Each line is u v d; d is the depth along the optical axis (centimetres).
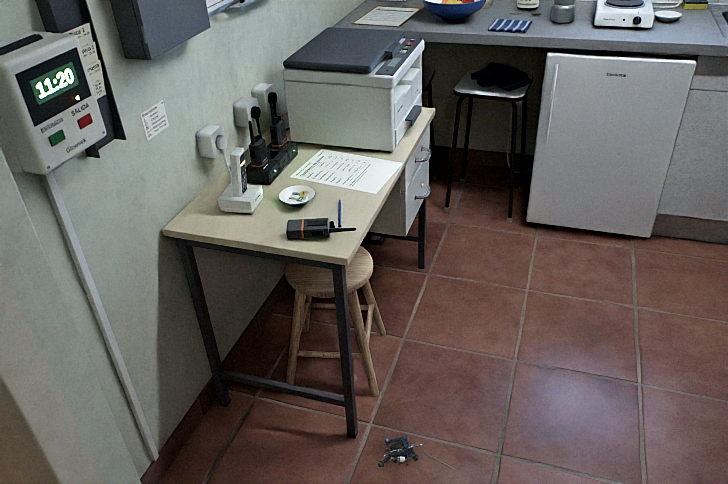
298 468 189.7
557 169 270.8
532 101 320.4
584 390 210.0
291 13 229.6
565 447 191.5
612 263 268.0
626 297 248.9
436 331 237.5
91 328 150.1
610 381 212.8
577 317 240.4
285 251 159.3
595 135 257.0
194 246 172.1
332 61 191.8
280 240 162.1
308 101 199.5
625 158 258.4
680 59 232.2
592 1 283.6
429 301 252.5
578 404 205.2
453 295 254.9
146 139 159.7
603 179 266.6
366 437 198.4
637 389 209.4
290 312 250.8
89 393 108.2
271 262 244.4
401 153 201.1
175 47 165.8
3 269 87.1
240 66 199.7
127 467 122.0
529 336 232.9
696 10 263.3
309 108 200.8
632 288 253.6
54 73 113.5
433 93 335.3
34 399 96.2
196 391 202.7
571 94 250.8
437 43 319.3
